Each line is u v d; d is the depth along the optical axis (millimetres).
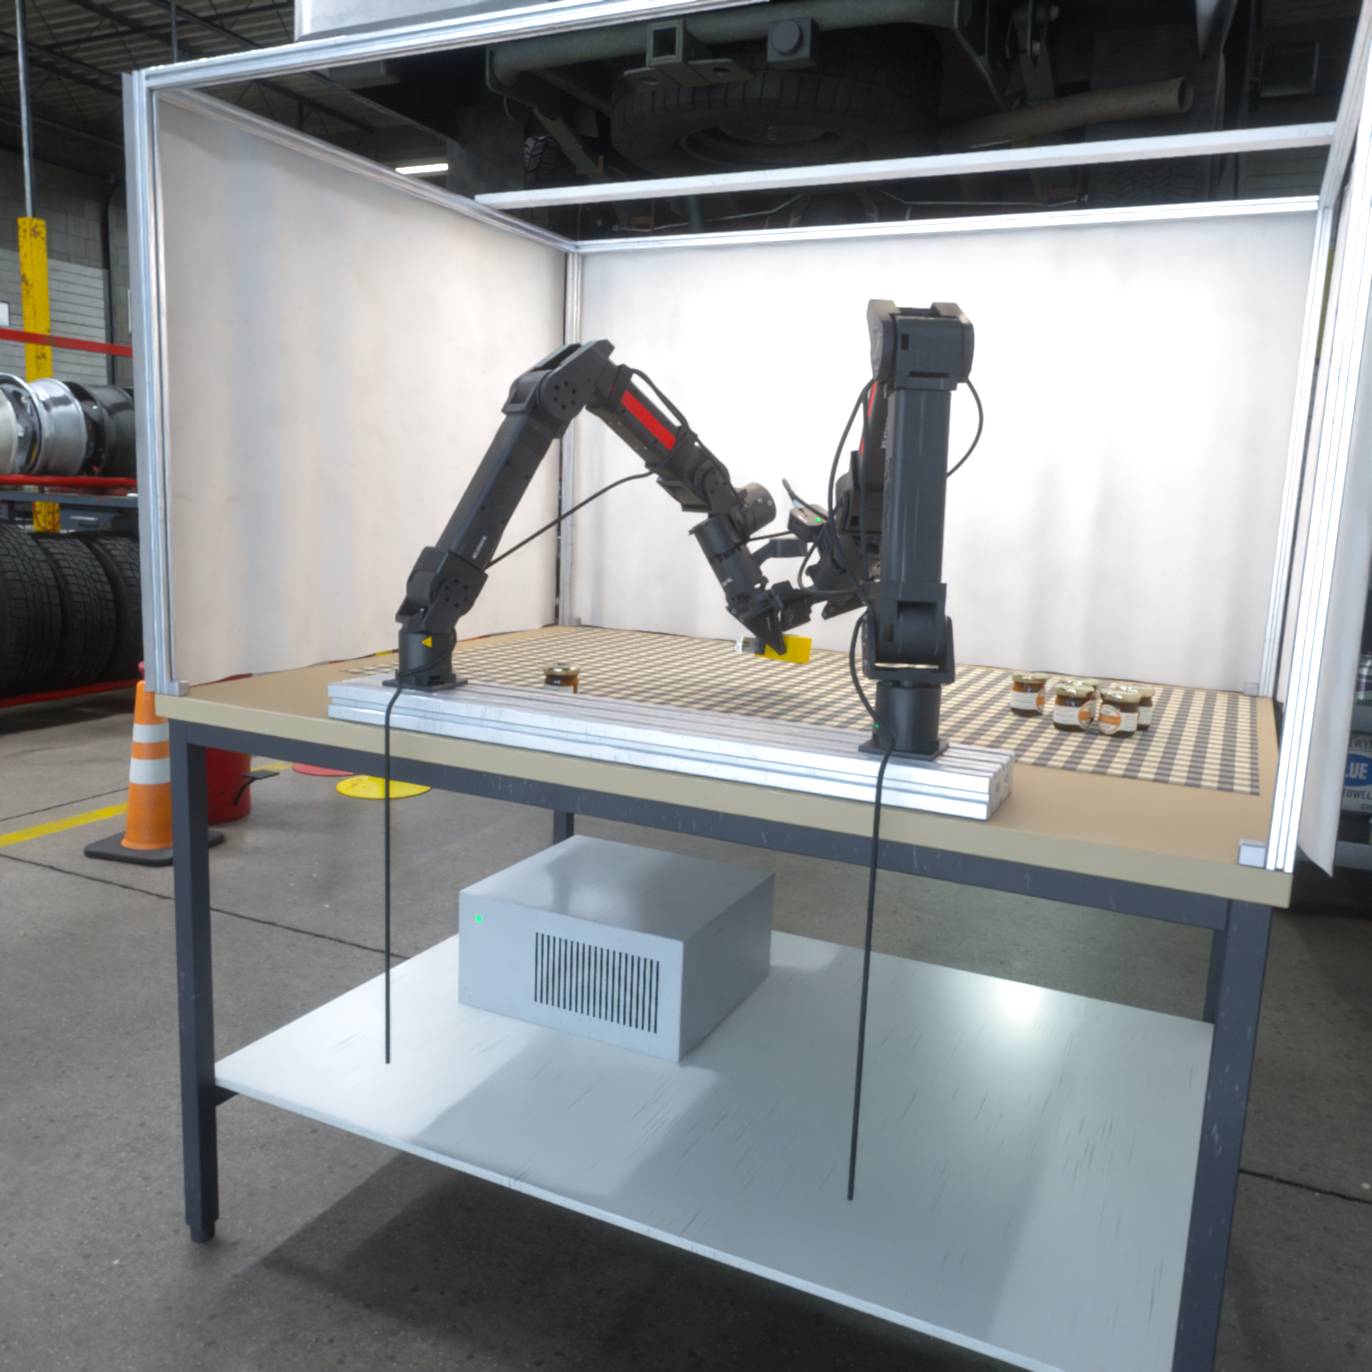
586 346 1364
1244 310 1723
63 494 5941
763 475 2090
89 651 4625
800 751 1084
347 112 11591
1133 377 1806
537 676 1670
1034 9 2400
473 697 1278
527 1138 1429
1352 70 1117
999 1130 1490
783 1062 1644
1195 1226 981
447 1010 1763
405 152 11887
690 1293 1498
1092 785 1162
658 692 1580
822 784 1078
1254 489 1751
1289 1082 2114
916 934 2755
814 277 1994
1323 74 8484
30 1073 1970
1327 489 863
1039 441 1868
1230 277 1723
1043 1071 1649
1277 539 1714
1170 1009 2401
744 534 1556
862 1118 1505
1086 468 1848
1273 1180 1812
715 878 1864
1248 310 1721
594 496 1437
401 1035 1678
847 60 2489
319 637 1715
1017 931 2800
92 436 4802
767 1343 1416
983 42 2450
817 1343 1419
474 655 1844
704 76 2407
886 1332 1442
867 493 1257
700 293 2092
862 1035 1048
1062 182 3043
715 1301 1485
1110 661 1878
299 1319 1424
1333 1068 2174
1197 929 2862
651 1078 1585
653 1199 1317
